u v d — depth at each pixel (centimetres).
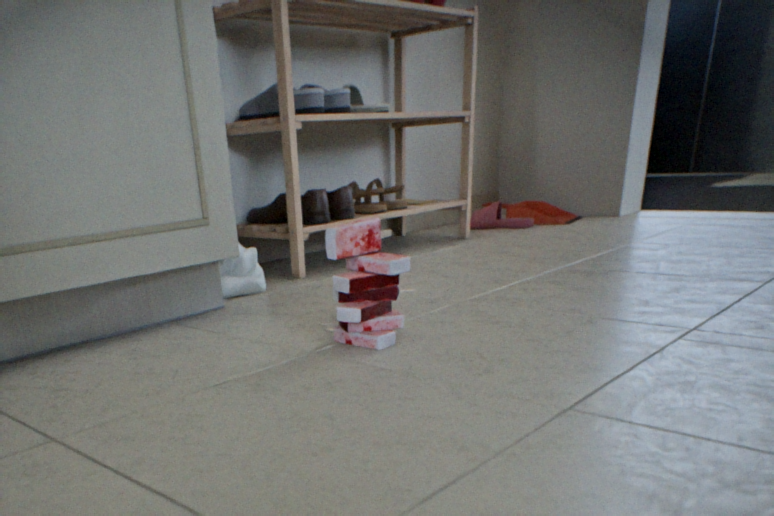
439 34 230.1
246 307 145.2
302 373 100.3
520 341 108.4
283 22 147.9
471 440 74.4
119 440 80.9
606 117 242.0
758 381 85.3
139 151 114.9
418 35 223.0
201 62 118.4
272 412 86.2
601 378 90.1
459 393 88.3
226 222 131.5
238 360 108.7
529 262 173.7
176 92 116.7
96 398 95.9
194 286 138.9
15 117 99.8
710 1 387.2
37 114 101.8
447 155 251.3
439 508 61.2
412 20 193.5
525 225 235.2
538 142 262.1
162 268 124.3
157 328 132.6
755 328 106.9
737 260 158.9
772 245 174.3
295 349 112.6
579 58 241.2
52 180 106.0
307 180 206.2
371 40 208.9
